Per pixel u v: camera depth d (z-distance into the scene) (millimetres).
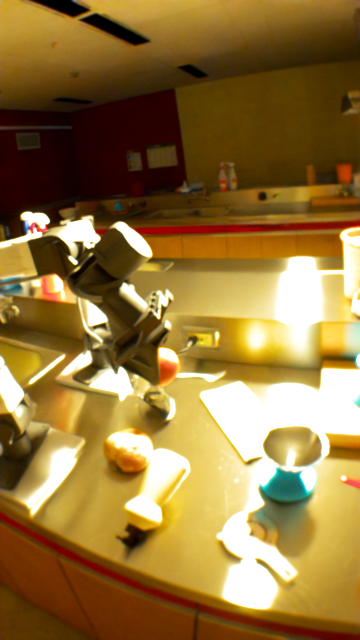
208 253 3179
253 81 5496
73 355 1115
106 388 885
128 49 3650
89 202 4505
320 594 275
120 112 6942
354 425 534
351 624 215
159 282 1267
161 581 366
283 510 441
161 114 6508
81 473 617
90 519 501
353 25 2996
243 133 5796
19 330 1355
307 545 361
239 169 5972
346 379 673
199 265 1837
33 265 519
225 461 588
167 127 6505
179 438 679
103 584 495
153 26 3015
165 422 739
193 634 407
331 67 4763
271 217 2791
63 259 497
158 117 6553
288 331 826
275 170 5642
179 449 647
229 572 356
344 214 2463
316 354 795
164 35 3297
